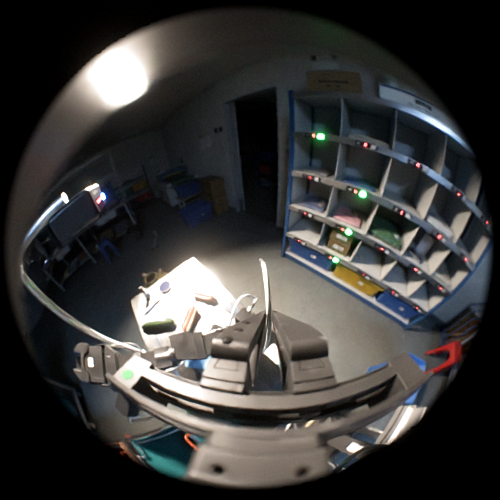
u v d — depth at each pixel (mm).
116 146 2479
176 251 2037
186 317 530
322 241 1348
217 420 223
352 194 1109
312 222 1622
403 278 835
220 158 2222
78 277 1631
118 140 2264
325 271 1435
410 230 600
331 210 1159
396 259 723
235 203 2679
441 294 385
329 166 1128
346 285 1258
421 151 346
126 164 3089
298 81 686
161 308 584
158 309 579
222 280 1589
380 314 991
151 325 478
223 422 218
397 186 706
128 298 1389
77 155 1208
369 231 900
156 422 361
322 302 1262
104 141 1680
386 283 856
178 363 197
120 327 1067
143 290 592
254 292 1444
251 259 1807
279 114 1101
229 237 2190
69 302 1128
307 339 55
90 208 110
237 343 58
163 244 2205
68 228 88
